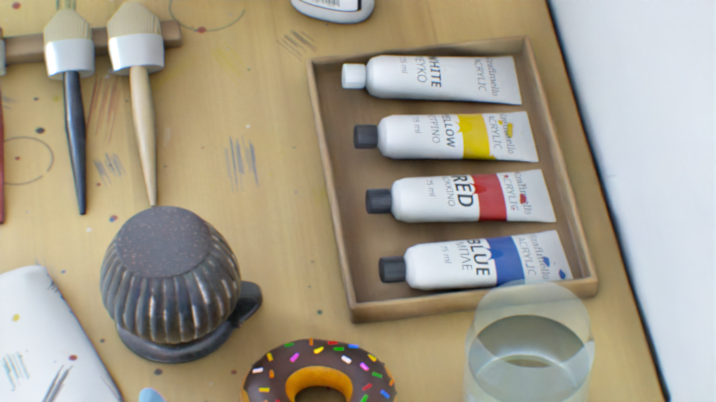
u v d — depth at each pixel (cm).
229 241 136.6
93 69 145.3
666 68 117.1
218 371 129.5
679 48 113.4
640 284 132.5
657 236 125.4
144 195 139.5
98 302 133.4
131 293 124.1
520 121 142.2
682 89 113.9
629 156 130.6
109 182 140.4
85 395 126.3
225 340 130.7
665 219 122.5
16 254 136.3
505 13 150.5
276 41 149.1
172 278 123.1
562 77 146.0
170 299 123.7
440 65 143.5
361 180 139.3
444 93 142.8
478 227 136.3
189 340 127.0
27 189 140.1
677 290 121.8
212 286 125.0
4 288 131.9
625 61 128.1
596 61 137.5
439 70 143.1
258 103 145.0
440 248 131.4
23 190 140.1
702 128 110.4
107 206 138.9
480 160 140.3
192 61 148.0
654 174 123.9
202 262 123.8
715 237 110.7
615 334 130.7
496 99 143.3
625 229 135.0
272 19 150.7
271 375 124.6
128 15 147.3
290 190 139.5
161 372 129.6
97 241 136.9
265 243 136.4
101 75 147.2
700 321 117.0
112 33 146.7
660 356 129.3
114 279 124.7
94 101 145.5
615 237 138.8
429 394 127.9
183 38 149.6
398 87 142.2
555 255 134.0
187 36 149.7
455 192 135.2
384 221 136.8
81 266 135.5
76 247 136.6
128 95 145.9
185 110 144.7
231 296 126.9
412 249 131.3
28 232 137.6
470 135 139.4
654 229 126.0
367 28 149.8
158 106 145.1
